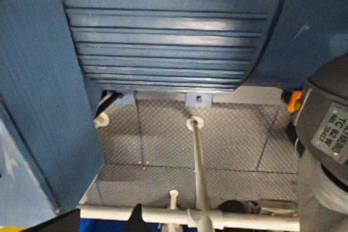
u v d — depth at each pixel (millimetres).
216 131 1188
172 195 1513
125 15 297
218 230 1604
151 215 550
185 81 438
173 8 291
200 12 287
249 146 1240
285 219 546
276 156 1276
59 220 82
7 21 194
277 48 351
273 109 1080
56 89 274
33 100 233
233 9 287
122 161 1383
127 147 1304
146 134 1231
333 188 283
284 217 553
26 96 222
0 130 194
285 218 549
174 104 1097
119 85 475
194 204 1640
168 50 346
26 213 283
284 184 1427
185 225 1637
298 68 395
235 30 309
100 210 558
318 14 303
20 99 214
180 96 908
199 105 811
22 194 256
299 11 302
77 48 353
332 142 210
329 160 225
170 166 1385
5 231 1475
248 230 1468
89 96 445
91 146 390
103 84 476
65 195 308
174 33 311
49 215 283
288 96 829
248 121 1134
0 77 190
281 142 1208
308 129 251
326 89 226
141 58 358
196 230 1550
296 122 288
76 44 338
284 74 419
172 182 1484
